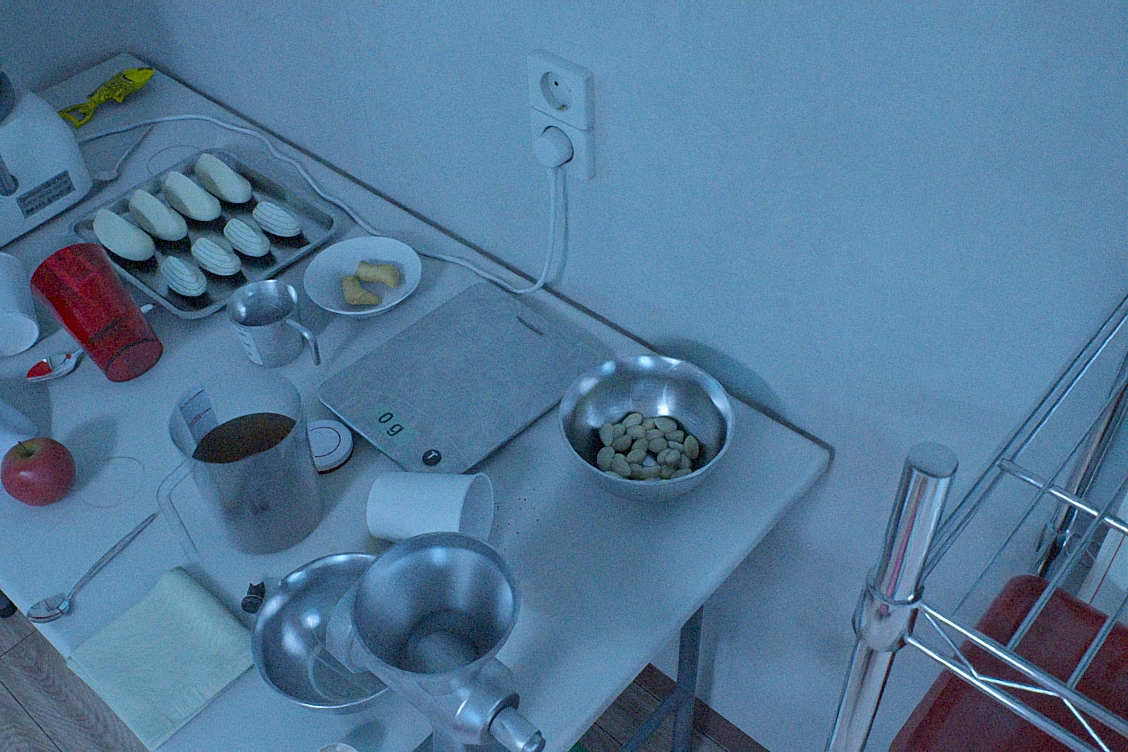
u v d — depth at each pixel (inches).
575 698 35.43
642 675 66.12
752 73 35.42
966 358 36.01
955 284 34.66
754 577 51.90
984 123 30.91
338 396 43.96
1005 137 30.72
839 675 51.65
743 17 34.45
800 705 55.62
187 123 59.48
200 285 48.92
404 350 45.65
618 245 44.93
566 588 38.31
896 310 36.88
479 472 42.03
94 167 56.91
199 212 52.38
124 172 56.51
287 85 55.74
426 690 28.98
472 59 44.62
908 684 48.33
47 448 40.61
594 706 35.32
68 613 38.30
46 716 66.79
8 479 40.13
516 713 29.07
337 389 44.23
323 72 52.76
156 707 35.42
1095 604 32.03
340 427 43.15
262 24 54.09
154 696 35.72
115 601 38.57
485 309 47.22
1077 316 32.35
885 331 37.73
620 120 40.76
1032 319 33.46
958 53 30.27
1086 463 33.22
